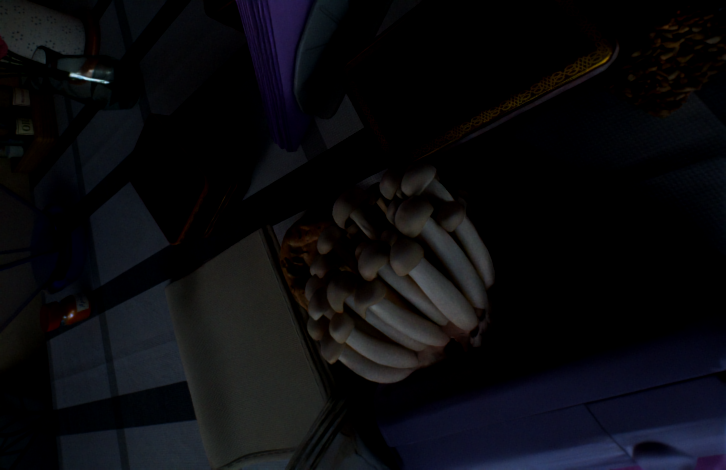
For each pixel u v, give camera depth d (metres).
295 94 0.249
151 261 0.434
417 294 0.144
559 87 0.151
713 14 0.158
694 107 0.167
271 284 0.312
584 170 0.190
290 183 0.311
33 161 0.667
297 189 0.305
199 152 0.314
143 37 0.483
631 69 0.172
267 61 0.230
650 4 0.178
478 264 0.145
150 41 0.471
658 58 0.166
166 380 0.399
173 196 0.307
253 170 0.339
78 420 0.522
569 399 0.121
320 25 0.227
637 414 0.110
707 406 0.101
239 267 0.337
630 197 0.178
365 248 0.149
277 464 0.297
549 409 0.124
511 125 0.206
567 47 0.148
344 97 0.283
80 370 0.529
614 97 0.184
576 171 0.192
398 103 0.191
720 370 0.099
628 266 0.139
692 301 0.105
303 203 0.301
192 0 0.419
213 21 0.392
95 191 0.539
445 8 0.180
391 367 0.157
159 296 0.419
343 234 0.186
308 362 0.283
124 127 0.498
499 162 0.214
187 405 0.374
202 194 0.284
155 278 0.427
